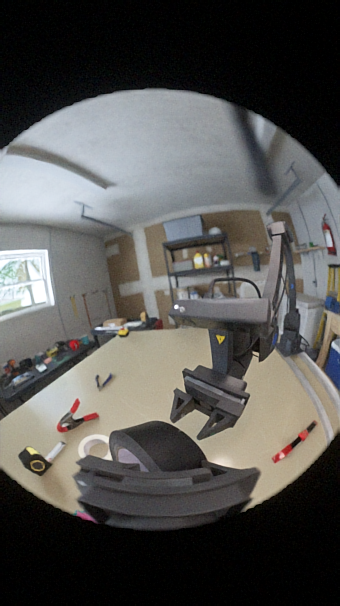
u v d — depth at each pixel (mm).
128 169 837
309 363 290
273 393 298
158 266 2329
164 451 76
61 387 533
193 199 1561
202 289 2163
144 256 2371
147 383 552
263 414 243
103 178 886
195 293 1810
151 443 85
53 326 1518
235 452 168
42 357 1159
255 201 1356
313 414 106
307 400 172
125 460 103
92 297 2262
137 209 1731
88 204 1275
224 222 1754
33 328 1233
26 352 1089
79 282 2001
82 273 2062
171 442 89
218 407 119
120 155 619
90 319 2180
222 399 126
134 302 2658
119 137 399
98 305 2389
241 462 129
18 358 970
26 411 309
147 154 658
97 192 1038
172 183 1164
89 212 1472
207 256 1642
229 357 158
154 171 923
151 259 2341
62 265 1685
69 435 266
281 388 296
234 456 157
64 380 596
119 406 427
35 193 642
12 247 907
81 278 2042
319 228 601
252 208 1484
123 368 696
